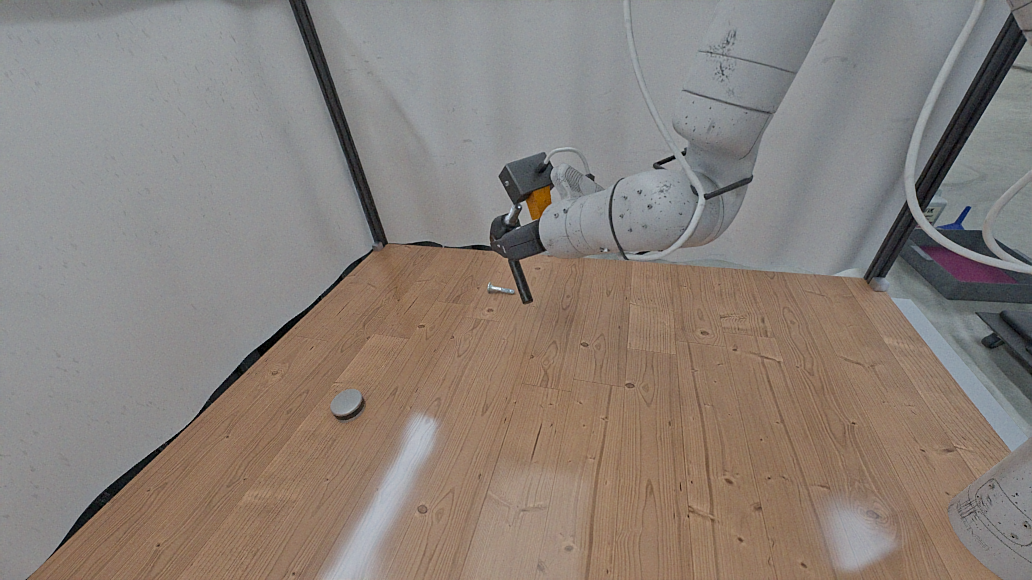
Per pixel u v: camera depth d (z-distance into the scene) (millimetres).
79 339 445
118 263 479
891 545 368
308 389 594
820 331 595
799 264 724
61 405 443
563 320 669
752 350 577
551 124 686
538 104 678
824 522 389
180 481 489
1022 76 4965
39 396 426
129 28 473
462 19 635
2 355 398
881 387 507
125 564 416
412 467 476
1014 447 433
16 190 392
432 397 560
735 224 719
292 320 976
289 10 675
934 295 1892
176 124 532
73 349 442
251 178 633
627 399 527
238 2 596
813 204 660
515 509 425
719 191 295
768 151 629
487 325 676
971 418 462
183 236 556
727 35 253
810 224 679
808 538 379
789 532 384
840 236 659
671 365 568
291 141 708
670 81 611
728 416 493
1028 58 5736
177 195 543
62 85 425
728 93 261
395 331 686
